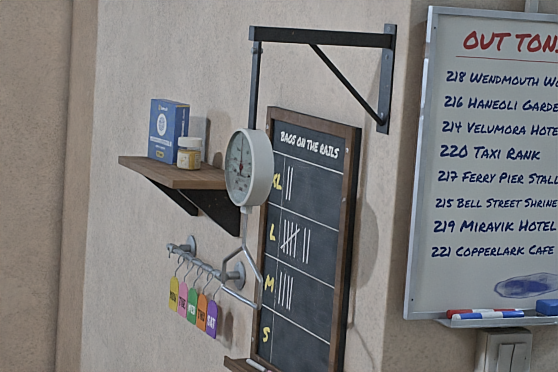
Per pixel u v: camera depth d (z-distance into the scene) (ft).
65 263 13.518
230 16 9.726
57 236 13.663
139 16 11.544
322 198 8.263
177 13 10.709
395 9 7.566
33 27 13.270
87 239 12.847
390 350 7.689
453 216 7.584
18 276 13.566
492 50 7.529
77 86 13.204
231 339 9.645
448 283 7.634
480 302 7.735
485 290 7.736
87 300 12.826
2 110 13.268
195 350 10.278
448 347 7.837
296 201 8.595
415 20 7.452
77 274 13.135
